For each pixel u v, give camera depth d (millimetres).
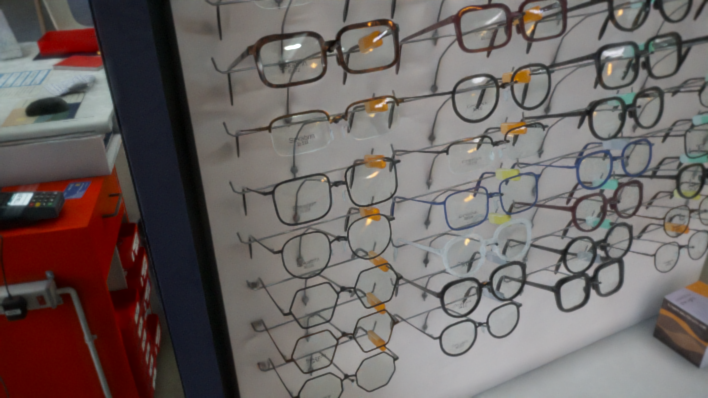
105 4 383
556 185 906
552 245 968
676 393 1052
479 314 962
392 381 938
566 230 934
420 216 807
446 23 550
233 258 702
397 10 654
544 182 890
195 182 686
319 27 622
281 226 712
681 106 958
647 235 1082
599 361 1124
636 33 838
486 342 1005
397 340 900
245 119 631
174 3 549
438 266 868
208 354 547
